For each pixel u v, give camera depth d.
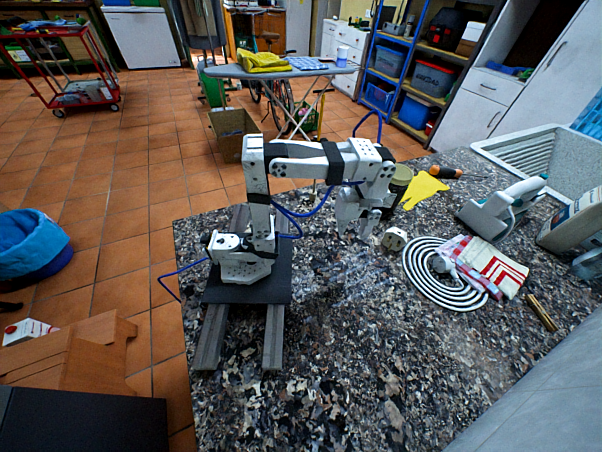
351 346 0.377
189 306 0.405
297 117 2.526
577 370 0.287
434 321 0.413
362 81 3.357
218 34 2.315
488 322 0.417
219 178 2.028
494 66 1.922
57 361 0.656
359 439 0.300
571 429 0.205
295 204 0.602
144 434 0.757
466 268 0.479
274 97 1.595
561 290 0.473
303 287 0.443
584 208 0.463
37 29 2.331
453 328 0.406
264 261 0.394
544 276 0.494
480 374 0.359
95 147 2.246
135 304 1.238
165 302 1.256
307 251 0.502
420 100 2.563
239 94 3.433
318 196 0.629
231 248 0.364
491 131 1.954
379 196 0.297
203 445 0.287
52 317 1.165
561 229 0.503
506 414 0.288
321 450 0.291
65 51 3.379
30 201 1.704
